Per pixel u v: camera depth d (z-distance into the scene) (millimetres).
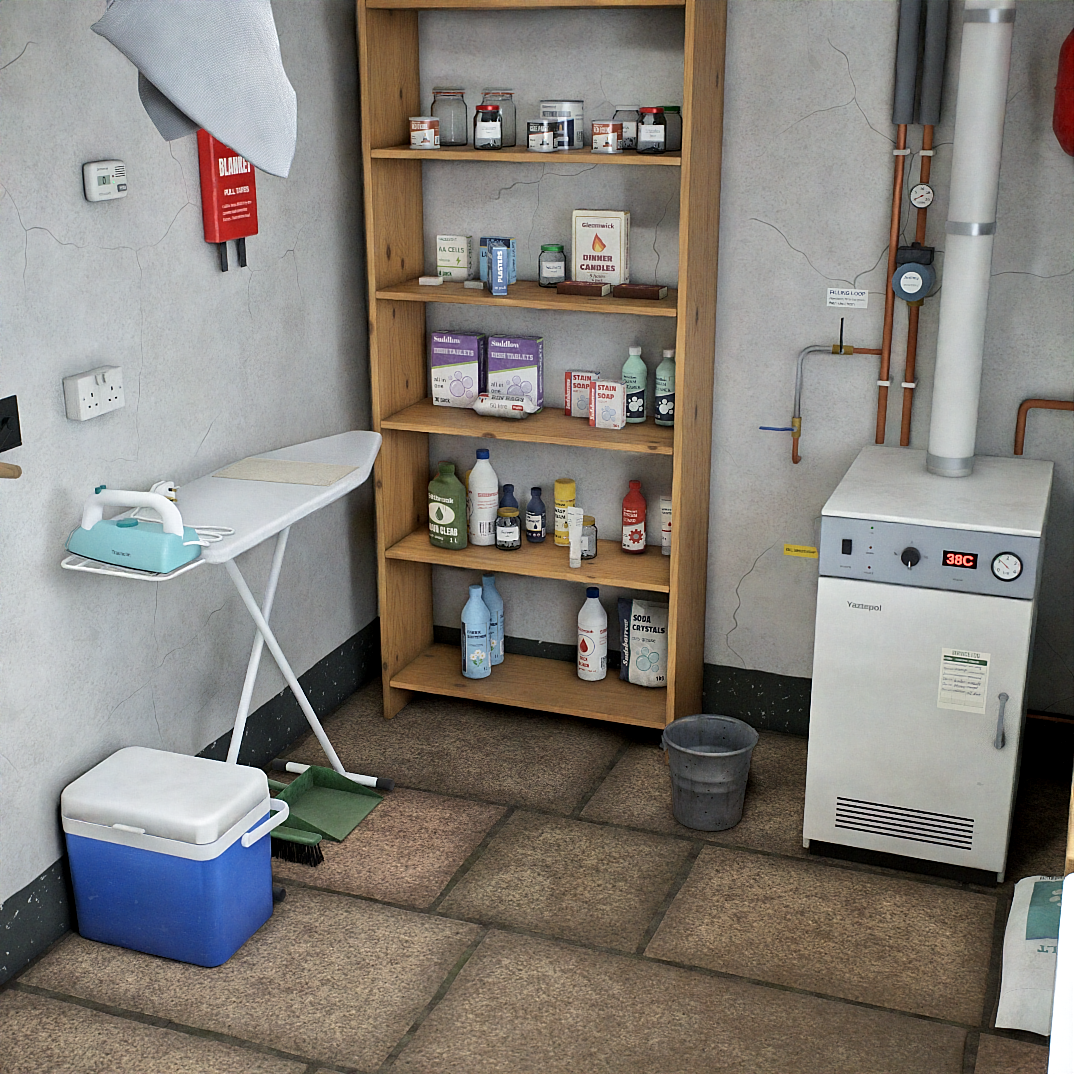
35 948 3095
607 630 4202
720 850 3509
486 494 4014
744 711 4128
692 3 3327
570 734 4095
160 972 3046
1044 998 2851
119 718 3282
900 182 3514
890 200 3590
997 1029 2871
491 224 3971
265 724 3894
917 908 3268
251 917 3153
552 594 4230
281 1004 2944
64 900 3170
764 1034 2853
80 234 2976
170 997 2966
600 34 3721
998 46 3139
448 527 4009
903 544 3158
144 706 3364
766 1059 2782
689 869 3430
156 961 3082
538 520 4070
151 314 3230
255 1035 2853
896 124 3533
